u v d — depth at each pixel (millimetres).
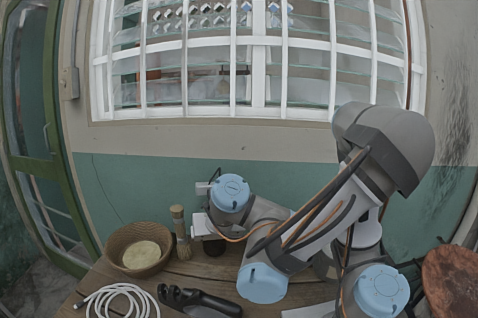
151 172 546
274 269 188
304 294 372
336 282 386
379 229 251
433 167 446
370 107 179
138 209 599
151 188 564
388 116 131
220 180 302
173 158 524
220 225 345
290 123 469
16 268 657
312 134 467
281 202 534
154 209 589
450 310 176
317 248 177
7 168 705
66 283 858
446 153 423
